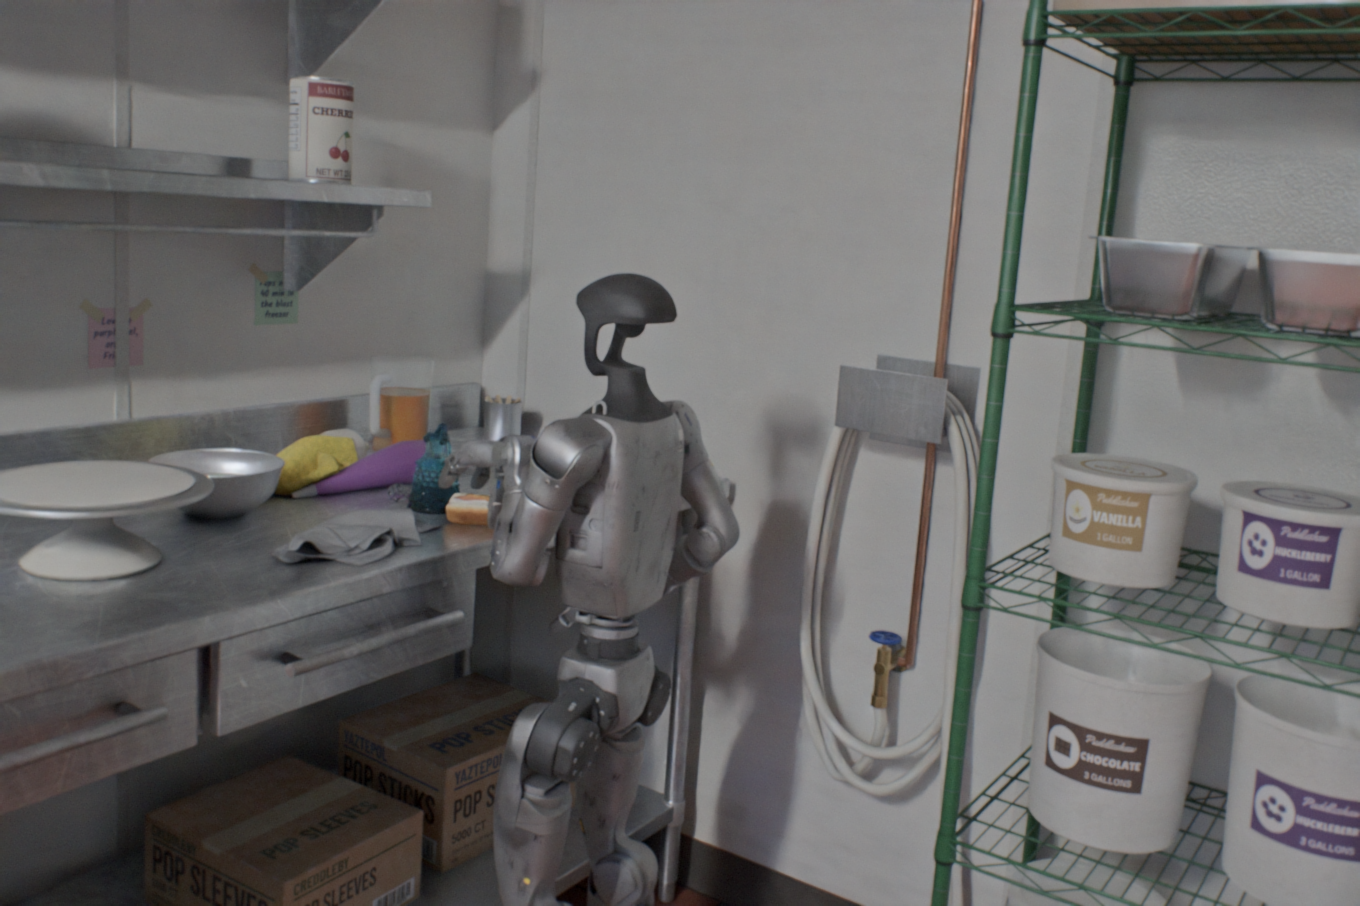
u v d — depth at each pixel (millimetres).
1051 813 1835
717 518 1932
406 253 2640
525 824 1778
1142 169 2030
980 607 1745
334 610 1702
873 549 2366
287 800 2146
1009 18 2129
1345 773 1595
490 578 2933
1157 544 1745
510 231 2800
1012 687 2236
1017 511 2201
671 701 2547
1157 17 1608
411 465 2213
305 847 1998
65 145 1989
